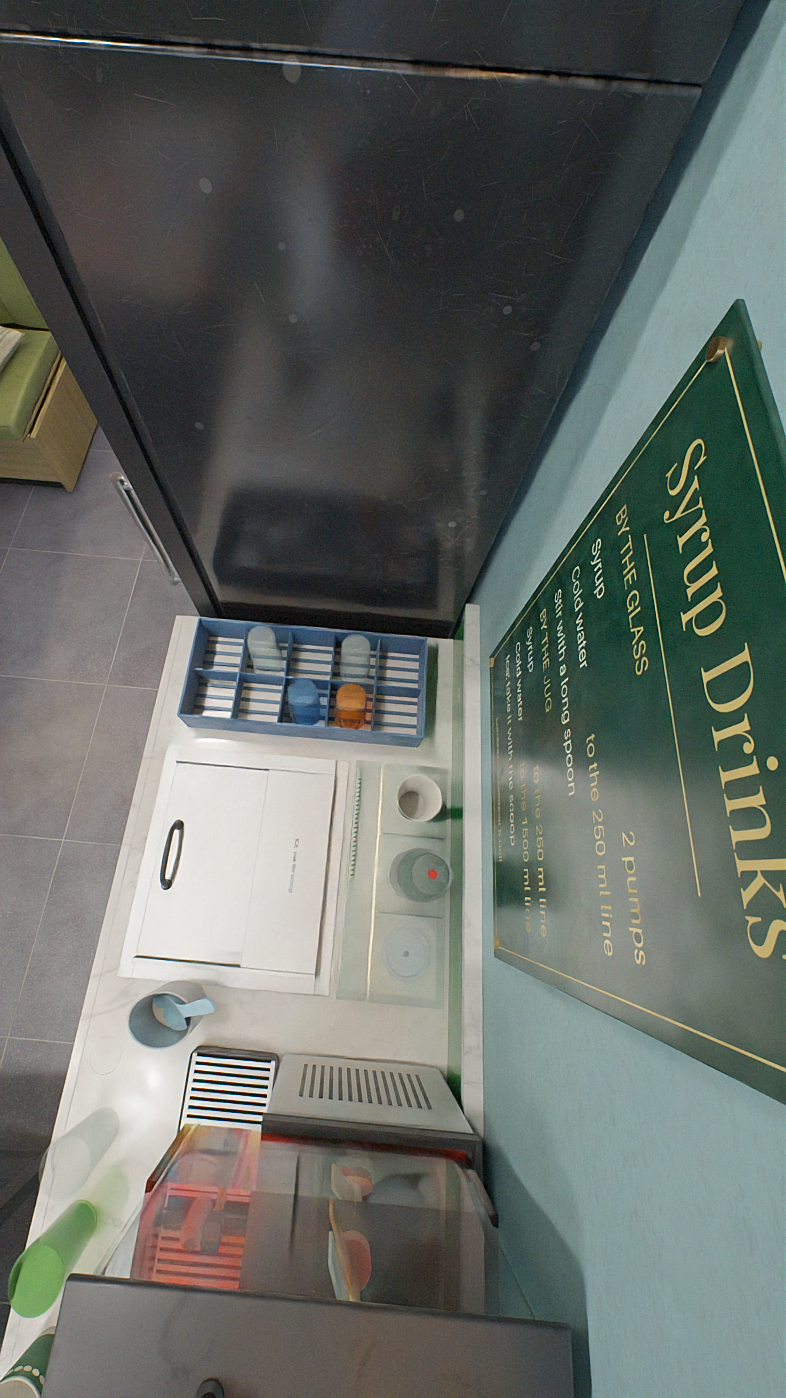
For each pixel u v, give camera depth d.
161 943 0.941
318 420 0.683
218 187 0.457
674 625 0.353
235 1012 0.916
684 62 0.365
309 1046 0.900
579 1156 0.463
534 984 0.598
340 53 0.376
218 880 0.981
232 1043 0.900
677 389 0.373
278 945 0.935
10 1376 0.676
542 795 0.562
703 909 0.301
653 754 0.364
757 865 0.265
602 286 0.503
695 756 0.320
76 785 1.918
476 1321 0.373
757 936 0.261
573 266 0.490
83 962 1.709
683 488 0.356
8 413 2.011
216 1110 0.862
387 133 0.414
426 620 1.172
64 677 2.072
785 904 0.247
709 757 0.307
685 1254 0.324
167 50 0.383
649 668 0.378
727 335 0.324
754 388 0.296
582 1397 0.424
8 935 1.733
